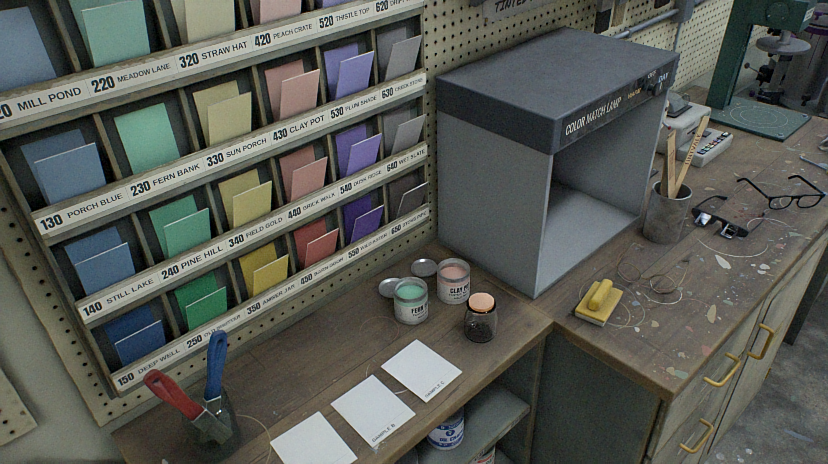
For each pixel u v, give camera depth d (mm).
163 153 900
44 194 810
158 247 961
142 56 800
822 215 1535
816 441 2025
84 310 891
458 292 1295
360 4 1002
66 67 767
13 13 706
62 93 752
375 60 1083
